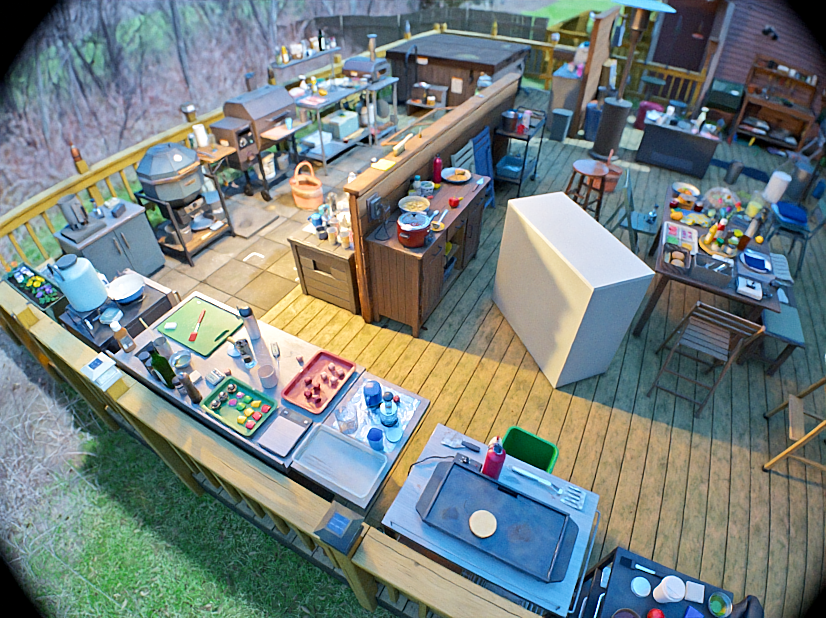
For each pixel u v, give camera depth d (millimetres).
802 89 6226
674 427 2875
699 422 2900
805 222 3856
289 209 4896
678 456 2713
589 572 1818
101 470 2897
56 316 2488
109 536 2577
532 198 3150
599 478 2614
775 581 2090
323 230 3403
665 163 5875
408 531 1516
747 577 2132
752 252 3158
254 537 2646
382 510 2463
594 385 3140
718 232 3151
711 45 6552
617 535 2353
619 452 2743
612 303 2589
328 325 3549
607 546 2310
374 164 2902
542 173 5670
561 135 6428
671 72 7219
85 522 2616
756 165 6308
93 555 2480
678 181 5671
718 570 2177
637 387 3131
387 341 3429
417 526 1572
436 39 7680
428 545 1522
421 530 1561
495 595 1383
